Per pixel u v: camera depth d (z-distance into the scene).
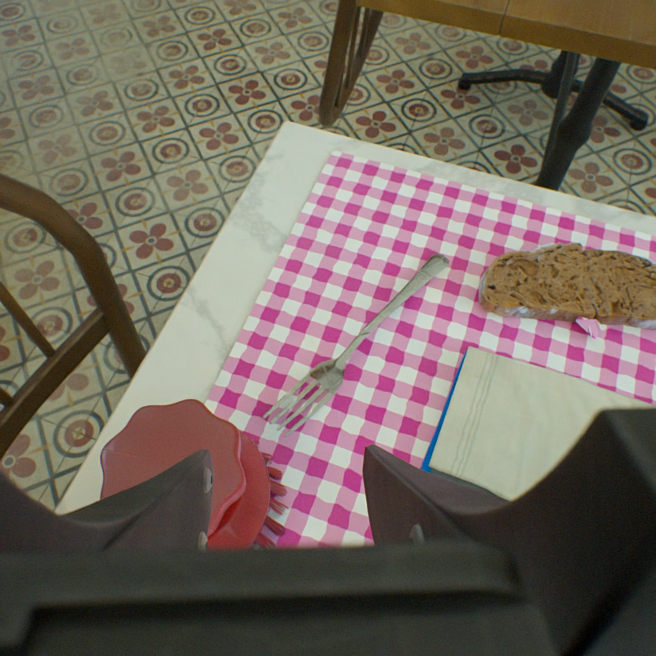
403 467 0.121
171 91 1.729
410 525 0.106
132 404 0.417
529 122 1.662
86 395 1.234
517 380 0.417
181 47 1.835
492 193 0.518
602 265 0.462
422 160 0.539
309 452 0.398
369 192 0.518
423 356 0.435
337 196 0.516
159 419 0.305
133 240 1.445
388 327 0.448
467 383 0.415
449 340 0.442
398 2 0.688
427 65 1.791
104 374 1.259
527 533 0.060
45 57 1.810
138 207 1.500
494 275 0.452
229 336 0.445
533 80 1.633
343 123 1.659
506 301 0.440
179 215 1.486
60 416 1.210
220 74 1.769
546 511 0.056
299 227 0.497
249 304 0.459
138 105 1.697
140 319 1.329
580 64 1.794
